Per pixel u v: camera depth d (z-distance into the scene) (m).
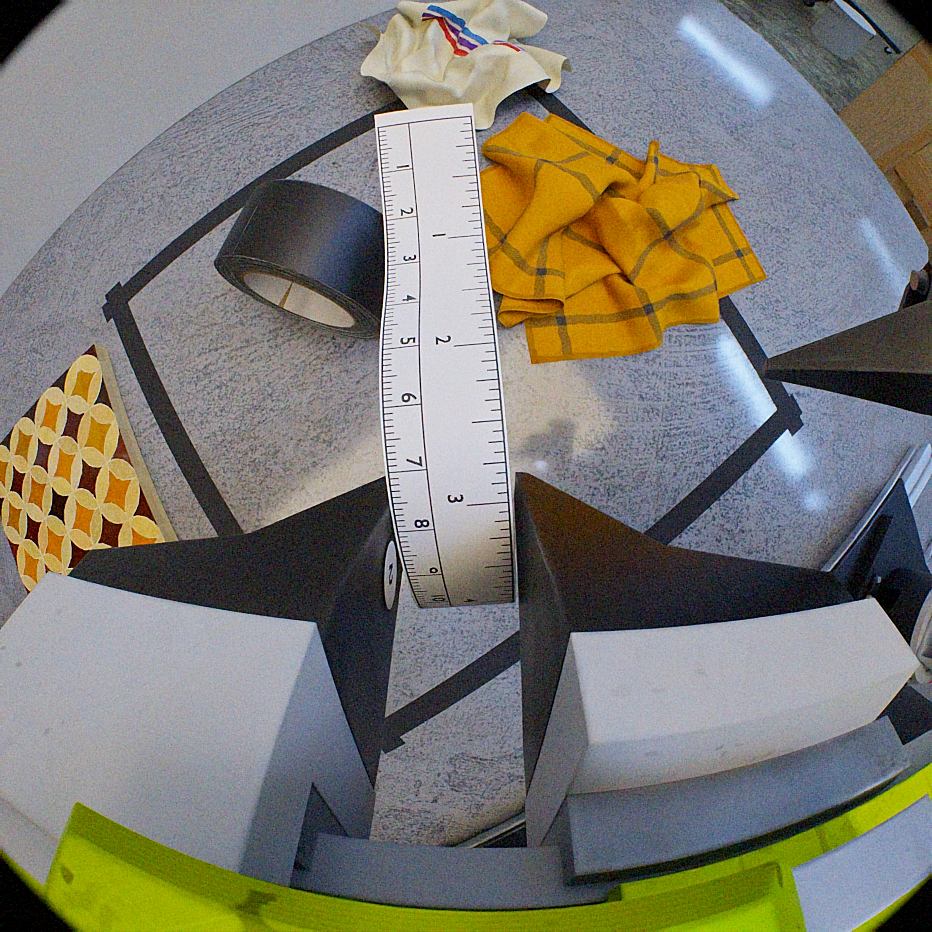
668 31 0.354
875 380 0.072
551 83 0.330
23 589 0.295
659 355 0.336
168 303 0.314
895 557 0.294
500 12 0.282
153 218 0.315
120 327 0.310
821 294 0.350
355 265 0.222
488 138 0.334
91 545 0.285
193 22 0.216
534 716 0.054
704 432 0.337
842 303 0.352
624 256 0.310
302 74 0.326
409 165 0.077
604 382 0.333
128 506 0.289
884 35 1.199
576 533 0.063
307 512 0.068
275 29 0.284
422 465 0.071
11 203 0.225
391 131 0.074
